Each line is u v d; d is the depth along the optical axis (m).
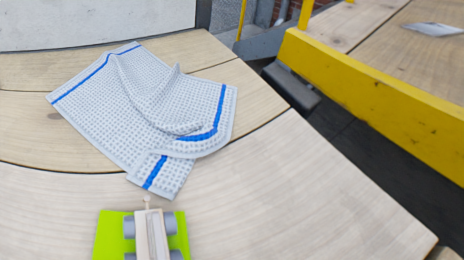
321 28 0.220
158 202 0.100
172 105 0.256
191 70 0.333
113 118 0.261
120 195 0.122
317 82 0.164
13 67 0.475
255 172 0.081
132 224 0.069
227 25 1.676
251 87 0.216
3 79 0.417
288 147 0.080
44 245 0.059
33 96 0.347
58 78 0.406
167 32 0.517
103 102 0.304
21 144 0.218
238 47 1.189
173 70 0.313
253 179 0.075
